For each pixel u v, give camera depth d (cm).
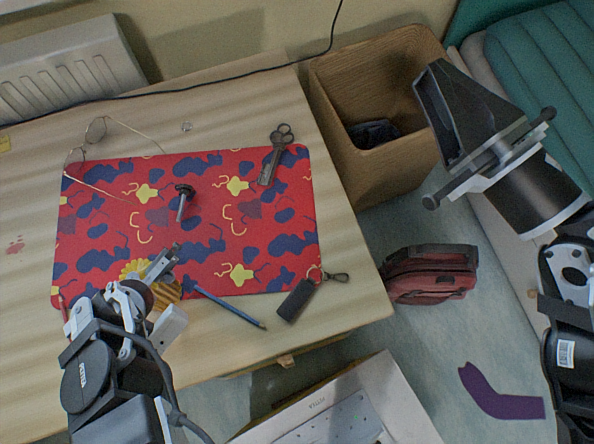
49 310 74.5
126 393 36.8
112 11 86.9
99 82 87.3
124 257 77.1
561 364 34.7
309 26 108.8
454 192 32.3
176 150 83.9
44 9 81.7
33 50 78.0
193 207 79.9
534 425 124.1
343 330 72.7
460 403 126.4
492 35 115.7
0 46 78.5
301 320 73.2
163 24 93.9
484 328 133.1
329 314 73.5
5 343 72.8
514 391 127.2
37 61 77.9
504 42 113.4
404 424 81.8
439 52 111.5
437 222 144.3
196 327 73.1
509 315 134.2
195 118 86.2
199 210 79.7
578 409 34.5
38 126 86.2
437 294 116.4
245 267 76.1
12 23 82.1
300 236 77.8
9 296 75.4
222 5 94.4
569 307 34.1
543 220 32.5
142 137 85.0
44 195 81.4
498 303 135.4
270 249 77.1
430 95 37.3
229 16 97.8
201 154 83.4
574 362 33.8
